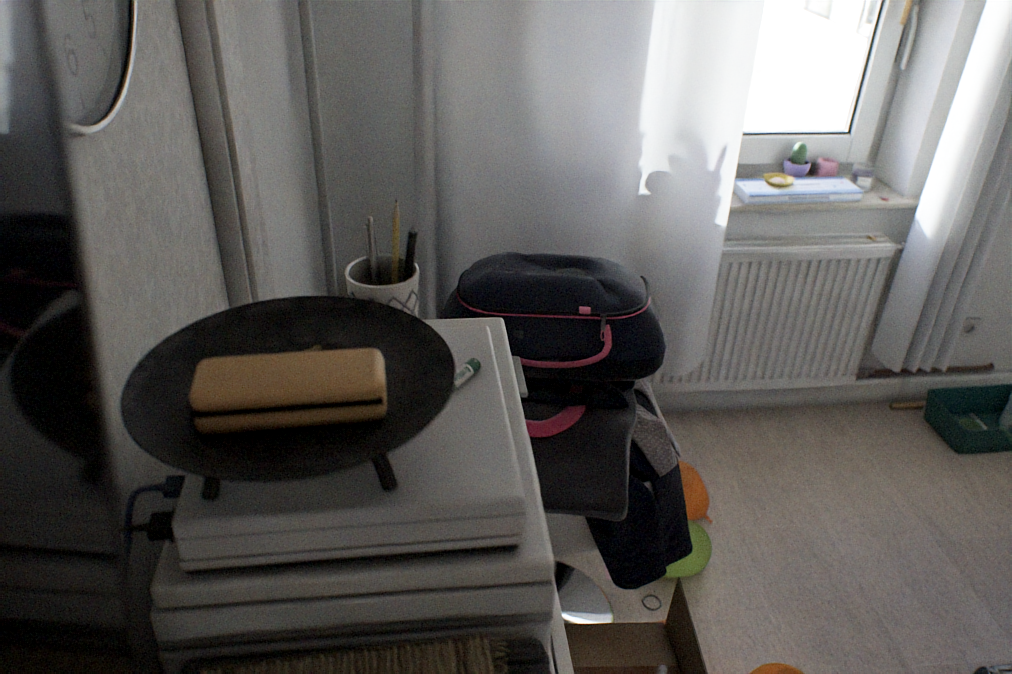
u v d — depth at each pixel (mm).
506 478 721
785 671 1906
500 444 761
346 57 2304
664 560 1736
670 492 1767
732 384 2892
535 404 1754
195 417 636
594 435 1683
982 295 2985
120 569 343
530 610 759
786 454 2864
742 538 2516
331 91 2347
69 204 261
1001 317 3047
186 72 1193
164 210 1063
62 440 268
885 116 2815
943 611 2304
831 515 2613
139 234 963
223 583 703
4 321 221
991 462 2863
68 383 270
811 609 2294
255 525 677
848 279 2717
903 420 3053
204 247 1257
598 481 1601
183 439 637
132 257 936
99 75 765
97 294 830
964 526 2592
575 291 1658
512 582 741
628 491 1638
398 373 732
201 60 1201
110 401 855
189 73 1208
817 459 2846
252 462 625
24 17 223
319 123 2346
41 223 241
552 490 1594
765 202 2632
